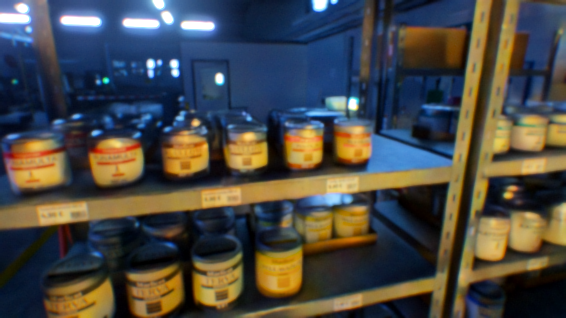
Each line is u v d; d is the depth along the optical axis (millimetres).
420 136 971
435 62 1544
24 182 504
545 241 915
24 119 10141
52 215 487
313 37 7353
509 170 728
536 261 841
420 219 1057
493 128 680
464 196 740
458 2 3482
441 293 771
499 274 815
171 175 575
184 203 539
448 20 3638
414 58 1514
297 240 690
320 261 818
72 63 18805
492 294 934
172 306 620
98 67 19221
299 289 710
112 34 18923
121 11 17534
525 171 742
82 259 619
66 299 548
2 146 494
